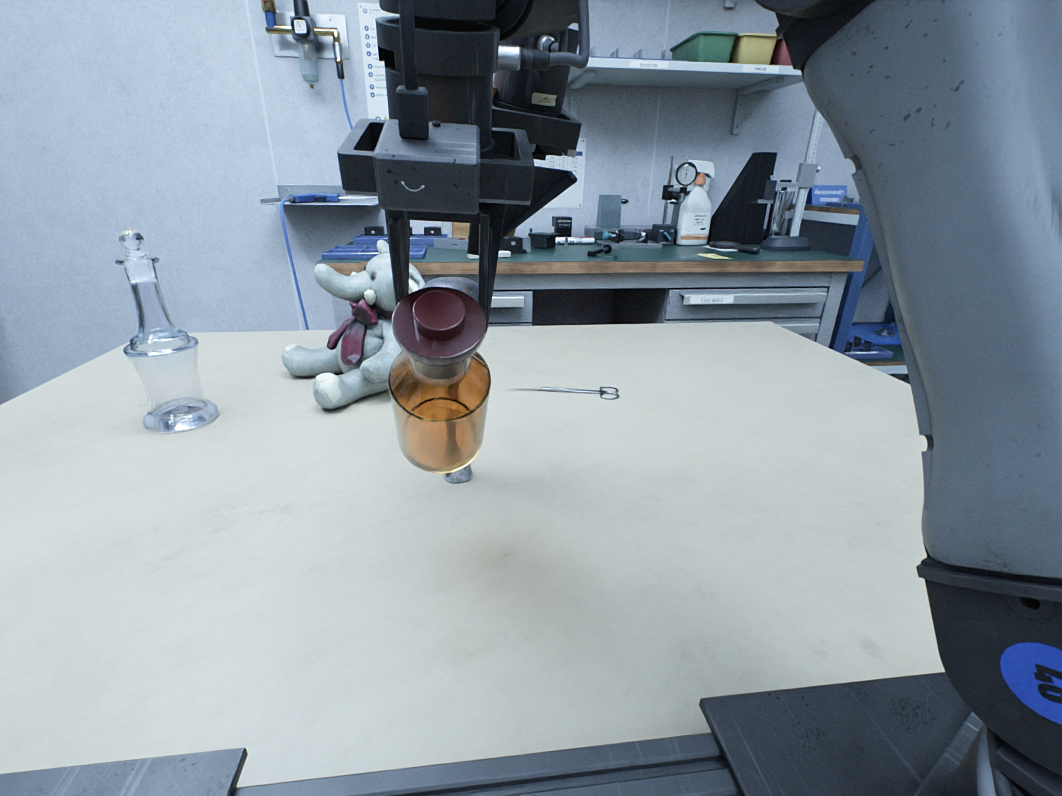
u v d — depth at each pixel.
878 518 0.497
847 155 0.192
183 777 0.241
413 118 0.208
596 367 0.893
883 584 0.415
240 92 1.428
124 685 0.324
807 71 0.192
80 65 1.363
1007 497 0.164
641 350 0.987
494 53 0.255
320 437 0.639
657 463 0.589
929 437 0.191
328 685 0.326
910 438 0.656
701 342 1.042
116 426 0.660
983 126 0.155
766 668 0.341
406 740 0.295
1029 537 0.159
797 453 0.615
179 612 0.379
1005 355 0.160
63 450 0.600
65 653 0.345
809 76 0.192
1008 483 0.163
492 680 0.331
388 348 0.742
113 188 1.483
